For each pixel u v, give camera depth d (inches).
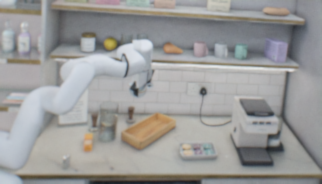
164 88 82.22
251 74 84.64
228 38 83.14
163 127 72.58
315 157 69.29
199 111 84.22
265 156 66.47
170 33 81.09
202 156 65.16
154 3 73.26
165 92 82.40
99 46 77.78
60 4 68.04
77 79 44.13
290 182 64.78
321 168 66.65
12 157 39.90
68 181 58.37
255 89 85.34
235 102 72.31
